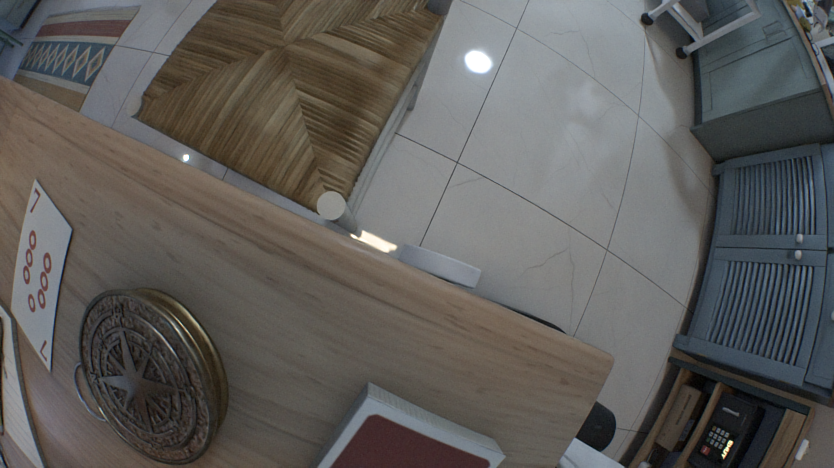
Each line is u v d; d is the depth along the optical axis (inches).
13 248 2.94
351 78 14.99
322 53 14.92
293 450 3.94
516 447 4.36
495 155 34.60
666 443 32.81
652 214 38.00
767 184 25.63
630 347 38.27
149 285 3.60
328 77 14.90
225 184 3.78
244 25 14.04
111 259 3.48
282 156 14.80
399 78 15.31
